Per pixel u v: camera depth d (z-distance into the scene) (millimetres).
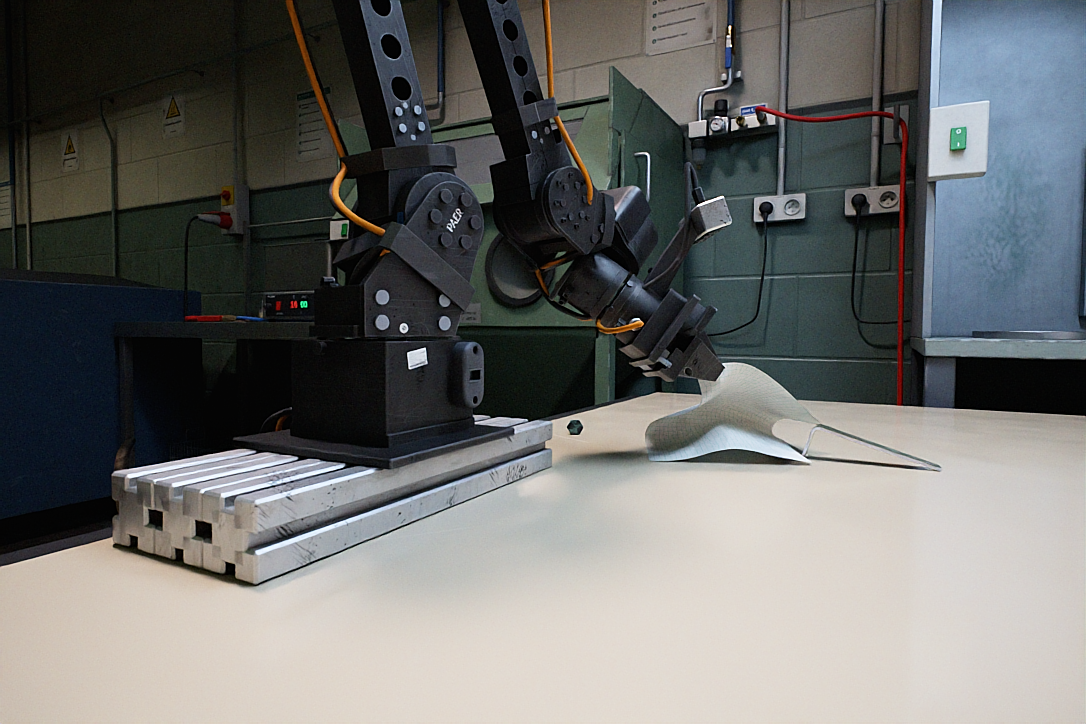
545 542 362
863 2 1817
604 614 271
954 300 1586
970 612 276
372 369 401
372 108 443
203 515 314
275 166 3018
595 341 1597
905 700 210
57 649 239
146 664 229
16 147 4216
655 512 424
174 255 3423
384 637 250
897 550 353
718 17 2012
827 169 1876
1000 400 1694
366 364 404
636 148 1652
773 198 1920
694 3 2044
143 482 337
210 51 3220
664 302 564
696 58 2049
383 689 214
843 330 1870
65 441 2518
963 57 1560
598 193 559
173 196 3409
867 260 1834
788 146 1925
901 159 1682
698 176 2059
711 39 2022
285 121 2975
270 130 3026
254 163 3089
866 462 590
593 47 2219
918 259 1396
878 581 309
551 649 241
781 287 1949
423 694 211
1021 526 399
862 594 294
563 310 607
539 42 2320
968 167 1084
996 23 1526
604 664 231
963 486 501
